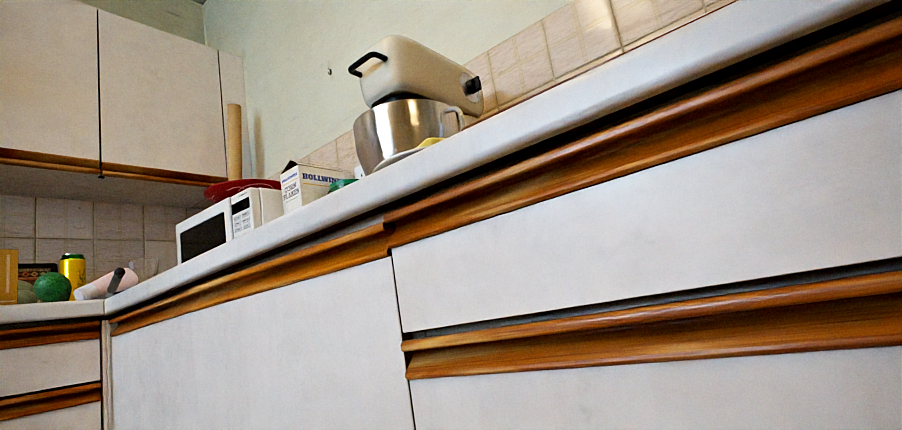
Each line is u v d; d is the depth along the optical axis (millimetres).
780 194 308
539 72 1063
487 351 456
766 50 316
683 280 343
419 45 878
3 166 1302
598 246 384
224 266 762
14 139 1309
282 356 650
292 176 1298
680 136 353
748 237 319
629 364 364
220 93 1840
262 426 669
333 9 1575
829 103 290
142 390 986
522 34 1096
